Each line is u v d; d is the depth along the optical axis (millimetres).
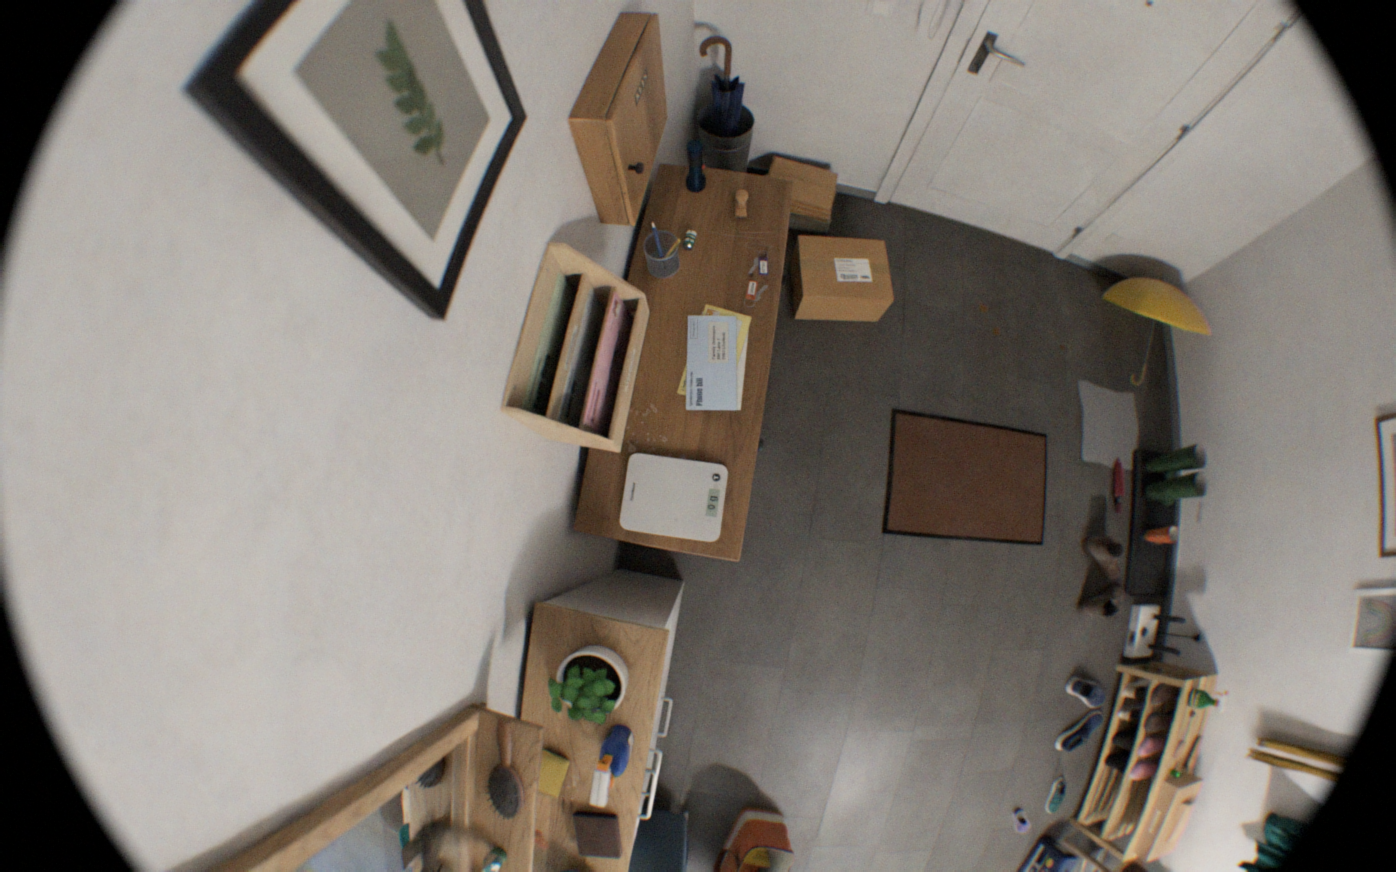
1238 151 970
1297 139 707
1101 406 1989
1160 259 1814
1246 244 1360
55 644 76
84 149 74
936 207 2122
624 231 1186
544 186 673
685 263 1243
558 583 1118
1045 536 1877
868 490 1927
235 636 228
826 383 2011
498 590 759
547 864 783
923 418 1974
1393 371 532
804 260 1878
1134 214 1625
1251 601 1189
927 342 2047
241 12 131
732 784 1693
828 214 1977
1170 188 1367
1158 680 1415
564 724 858
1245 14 487
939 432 1960
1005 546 1873
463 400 575
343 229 288
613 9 704
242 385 237
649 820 1488
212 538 215
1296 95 568
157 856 89
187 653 179
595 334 892
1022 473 1924
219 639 212
